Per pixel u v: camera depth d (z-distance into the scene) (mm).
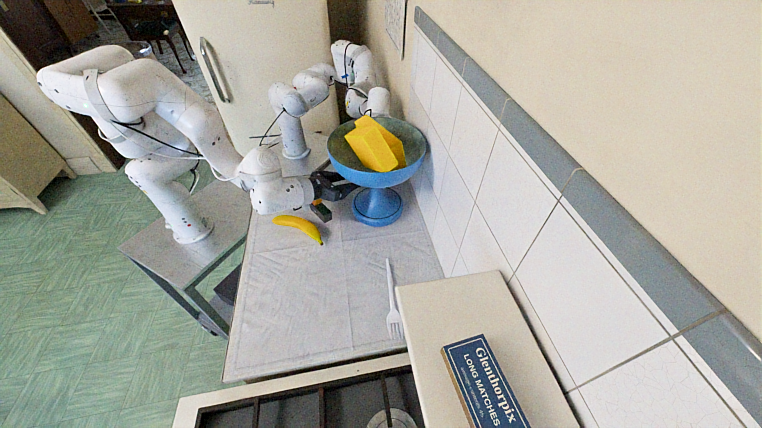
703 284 207
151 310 1600
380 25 1254
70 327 1527
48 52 3576
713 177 194
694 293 203
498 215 459
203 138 643
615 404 284
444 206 704
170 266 936
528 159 369
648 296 239
